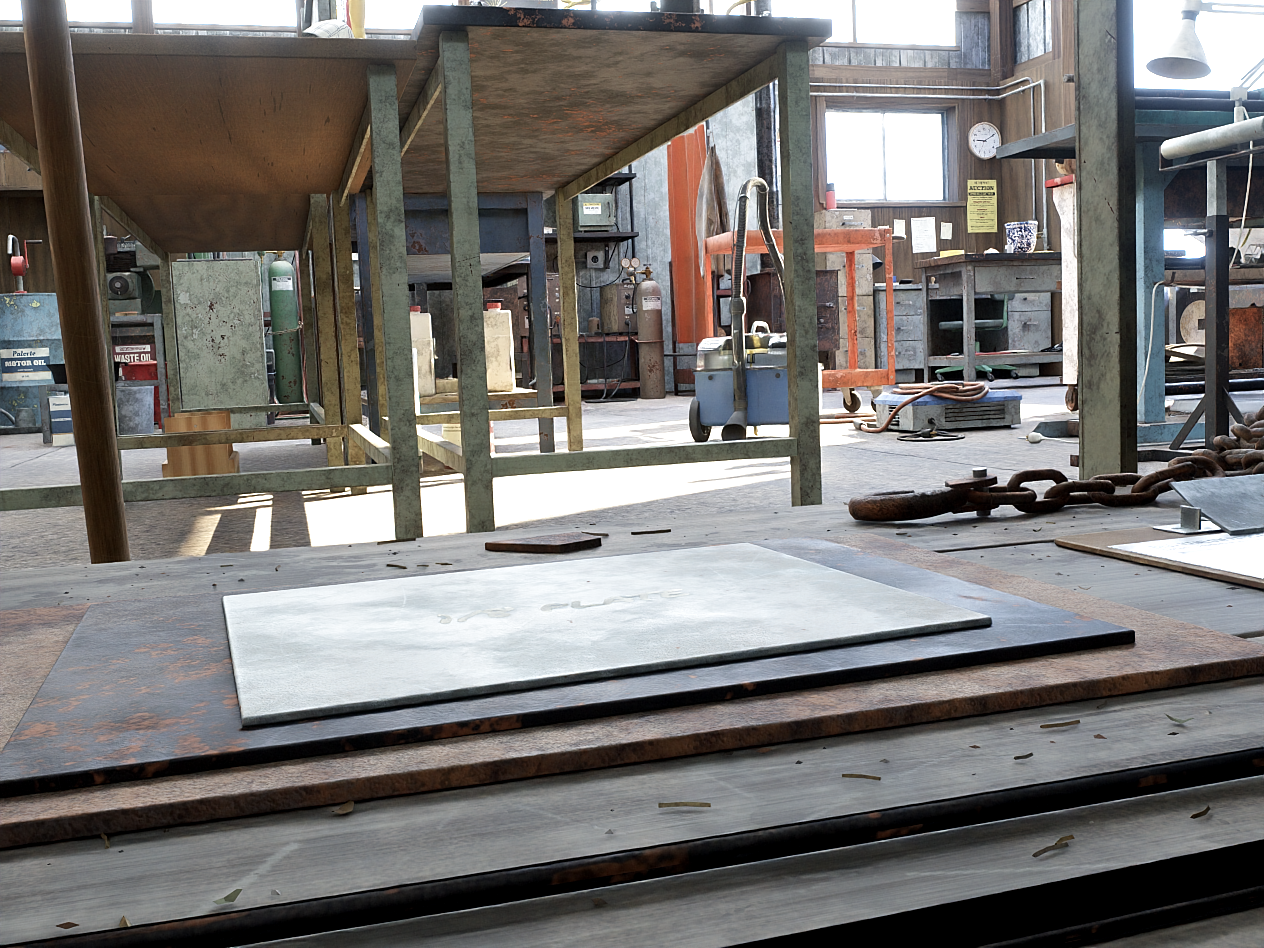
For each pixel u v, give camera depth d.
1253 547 0.609
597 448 4.356
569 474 3.454
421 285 7.254
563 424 5.956
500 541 0.731
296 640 0.446
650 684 0.379
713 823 0.296
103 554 0.939
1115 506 0.801
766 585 0.511
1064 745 0.341
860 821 0.276
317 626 0.468
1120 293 0.886
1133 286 0.940
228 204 3.638
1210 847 0.269
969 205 10.226
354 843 0.293
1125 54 0.921
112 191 2.934
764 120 8.882
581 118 2.559
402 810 0.313
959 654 0.399
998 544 0.677
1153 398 3.697
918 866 0.267
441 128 2.600
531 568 0.577
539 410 3.645
